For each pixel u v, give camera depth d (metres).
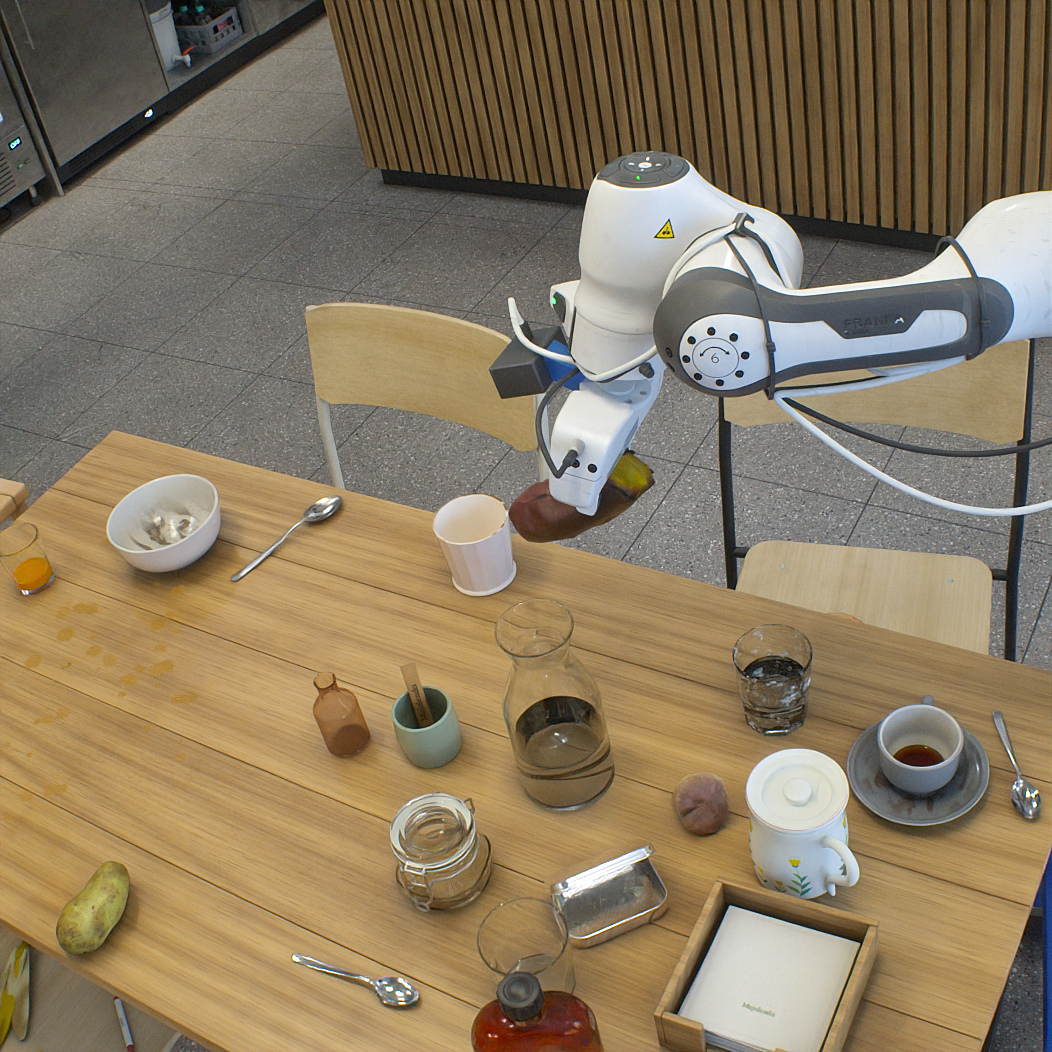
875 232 3.340
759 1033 1.033
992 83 2.863
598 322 1.059
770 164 3.315
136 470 1.842
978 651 1.707
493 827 1.278
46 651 1.583
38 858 1.336
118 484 1.824
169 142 4.728
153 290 3.846
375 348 1.955
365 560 1.611
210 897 1.267
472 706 1.403
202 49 5.076
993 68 2.838
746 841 1.215
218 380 3.394
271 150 4.484
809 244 3.412
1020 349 1.630
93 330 3.729
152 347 3.588
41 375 3.589
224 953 1.214
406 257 3.715
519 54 3.477
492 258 3.626
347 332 1.962
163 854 1.316
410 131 3.851
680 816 1.250
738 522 2.650
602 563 1.536
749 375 0.955
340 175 4.219
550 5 3.328
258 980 1.186
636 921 1.159
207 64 4.990
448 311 3.451
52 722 1.487
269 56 5.254
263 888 1.265
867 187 3.213
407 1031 1.123
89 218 4.342
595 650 1.434
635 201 0.985
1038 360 2.884
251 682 1.485
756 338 0.935
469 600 1.527
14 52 4.197
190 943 1.228
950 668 1.327
